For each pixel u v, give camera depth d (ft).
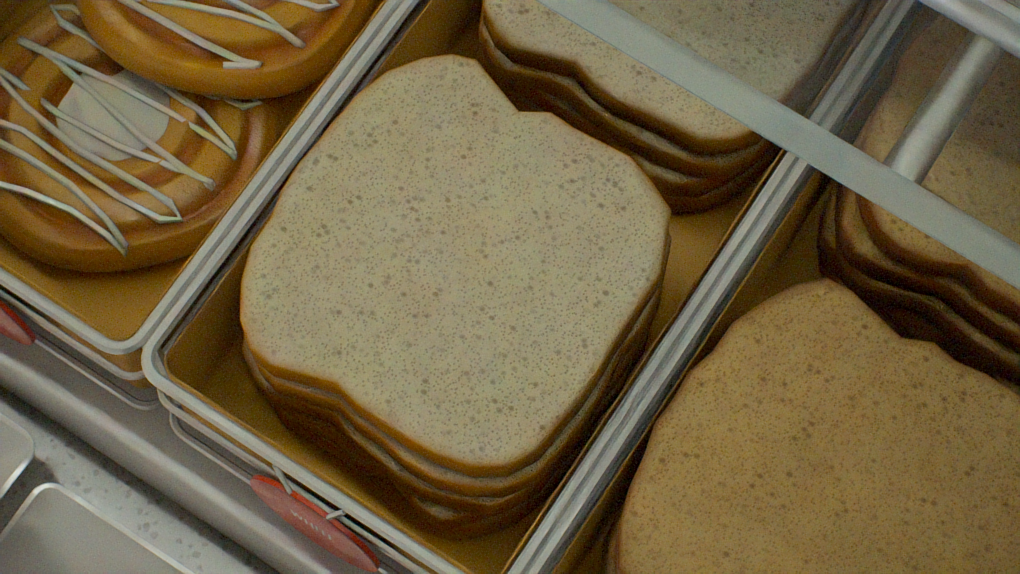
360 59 2.194
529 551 2.022
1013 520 1.986
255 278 2.062
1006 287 2.064
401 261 2.069
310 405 2.116
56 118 2.298
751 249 2.129
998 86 2.140
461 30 2.391
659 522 1.983
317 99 2.179
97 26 2.277
